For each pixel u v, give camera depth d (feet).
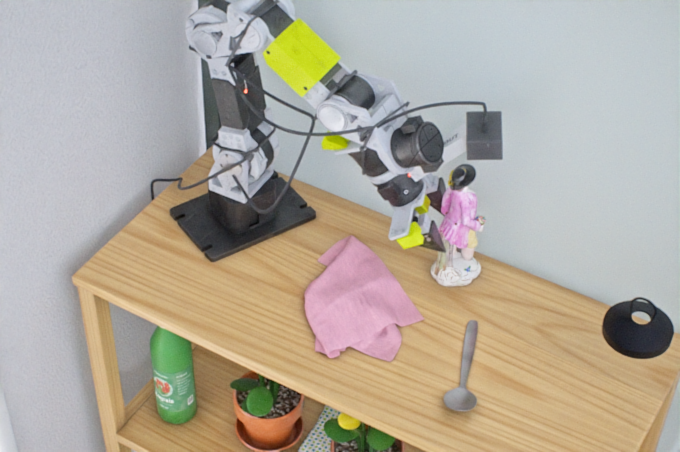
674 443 6.250
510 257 6.097
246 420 6.400
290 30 5.392
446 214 5.762
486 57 5.459
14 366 6.052
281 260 6.046
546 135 5.539
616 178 5.471
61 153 5.751
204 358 7.071
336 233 6.187
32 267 5.884
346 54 5.879
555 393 5.459
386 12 5.603
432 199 5.838
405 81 5.787
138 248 6.095
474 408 5.396
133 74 6.024
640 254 5.651
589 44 5.135
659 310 5.270
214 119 6.590
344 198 6.377
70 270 6.181
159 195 6.378
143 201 6.546
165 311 5.794
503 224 5.993
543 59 5.304
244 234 6.130
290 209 6.265
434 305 5.840
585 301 5.866
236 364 7.042
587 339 5.692
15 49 5.182
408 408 5.394
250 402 6.150
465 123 5.459
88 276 5.952
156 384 6.558
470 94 5.630
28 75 5.324
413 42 5.625
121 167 6.241
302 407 6.469
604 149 5.413
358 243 6.066
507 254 6.096
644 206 5.478
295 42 5.373
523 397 5.442
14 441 6.218
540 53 5.294
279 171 6.609
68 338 6.395
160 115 6.377
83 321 6.170
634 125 5.254
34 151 5.565
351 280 5.912
